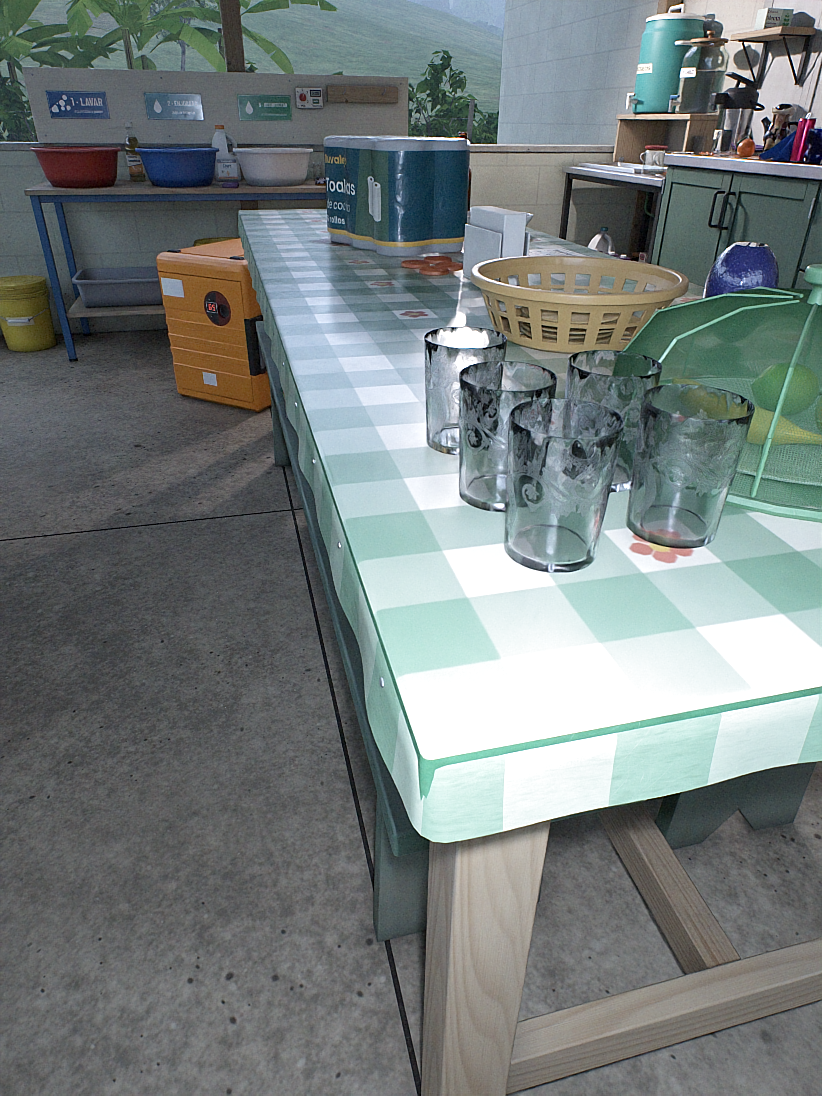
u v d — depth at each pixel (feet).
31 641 5.188
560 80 16.813
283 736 4.417
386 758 1.330
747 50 10.973
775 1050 2.948
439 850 1.793
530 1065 2.395
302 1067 2.876
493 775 1.154
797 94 10.145
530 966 3.230
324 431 2.250
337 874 3.613
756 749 1.297
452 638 1.357
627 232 14.081
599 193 13.566
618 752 1.205
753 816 3.780
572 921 3.414
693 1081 2.849
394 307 3.751
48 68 10.567
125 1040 2.953
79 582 5.851
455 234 5.221
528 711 1.191
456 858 1.623
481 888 1.697
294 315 3.574
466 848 1.603
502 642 1.349
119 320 12.613
